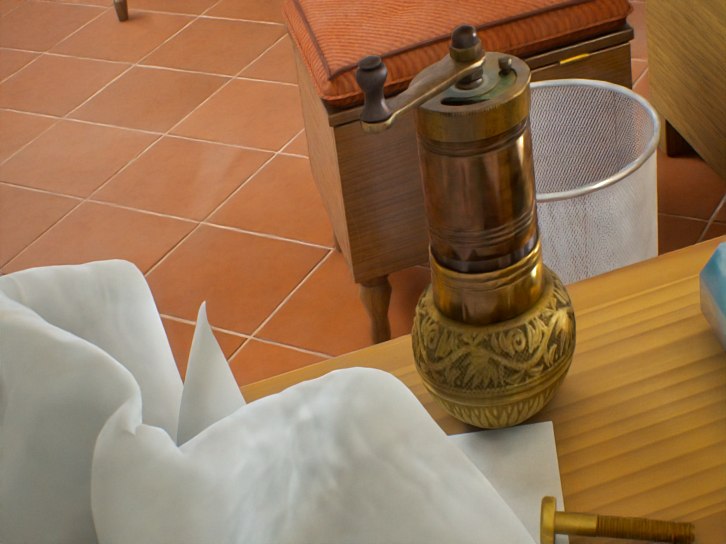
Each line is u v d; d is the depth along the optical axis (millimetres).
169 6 3529
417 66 1984
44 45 3457
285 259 2431
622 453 489
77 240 2614
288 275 2387
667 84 2421
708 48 2218
